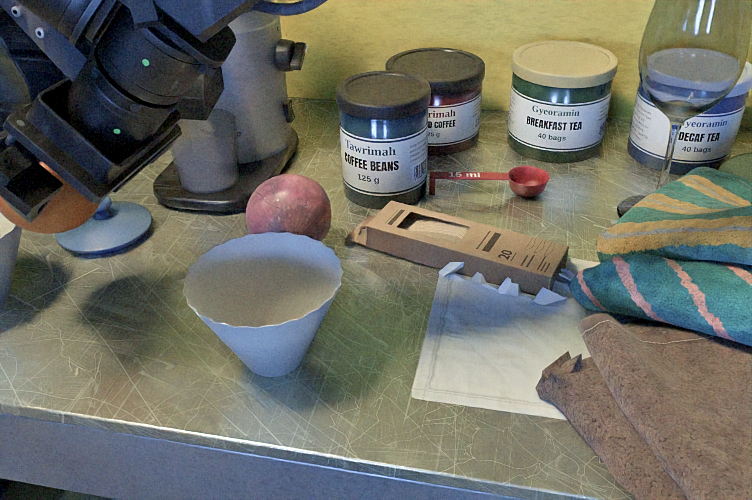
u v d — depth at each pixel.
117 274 0.615
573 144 0.748
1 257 0.545
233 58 0.682
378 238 0.624
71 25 0.394
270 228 0.589
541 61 0.742
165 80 0.414
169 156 0.796
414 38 0.852
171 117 0.501
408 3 0.831
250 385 0.503
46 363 0.526
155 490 0.515
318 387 0.500
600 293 0.532
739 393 0.441
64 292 0.596
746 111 0.818
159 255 0.637
